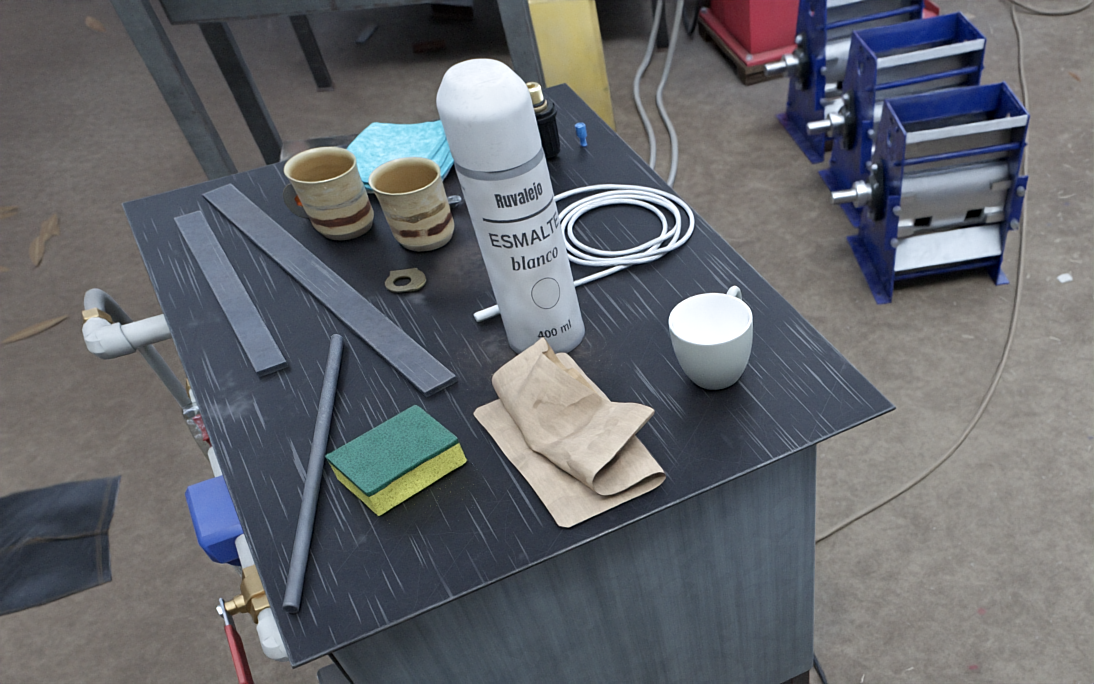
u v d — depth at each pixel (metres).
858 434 1.877
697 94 2.735
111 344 0.878
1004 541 1.698
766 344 0.770
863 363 2.006
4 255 2.339
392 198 0.817
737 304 0.722
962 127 1.841
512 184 0.654
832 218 2.336
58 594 1.697
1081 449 1.829
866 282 2.175
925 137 1.841
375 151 0.936
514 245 0.688
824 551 1.700
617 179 0.929
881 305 2.122
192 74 2.885
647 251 0.847
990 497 1.763
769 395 0.733
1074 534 1.701
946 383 1.958
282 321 0.810
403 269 0.850
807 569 0.870
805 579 0.880
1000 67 2.759
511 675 0.771
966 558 1.678
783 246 2.273
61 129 2.699
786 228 2.318
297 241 0.872
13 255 2.338
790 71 2.393
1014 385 1.946
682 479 0.682
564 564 0.707
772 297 0.808
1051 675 1.526
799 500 0.790
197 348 0.791
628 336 0.783
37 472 1.889
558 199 0.907
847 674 1.541
